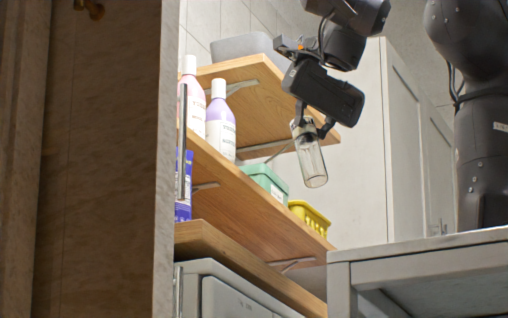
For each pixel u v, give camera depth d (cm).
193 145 224.7
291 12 374.9
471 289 158.0
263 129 297.6
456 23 157.5
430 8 160.8
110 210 105.6
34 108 110.6
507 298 162.3
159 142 106.0
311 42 232.8
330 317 144.6
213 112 250.6
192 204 255.4
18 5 111.8
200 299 162.5
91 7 112.4
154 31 109.9
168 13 111.6
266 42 270.0
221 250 167.9
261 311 175.6
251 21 339.6
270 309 180.4
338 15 218.6
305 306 195.6
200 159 231.3
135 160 106.1
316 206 327.8
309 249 284.1
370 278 144.1
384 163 322.3
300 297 193.9
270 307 179.9
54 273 107.0
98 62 111.8
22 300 104.2
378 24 218.4
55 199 110.4
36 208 108.5
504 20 161.6
